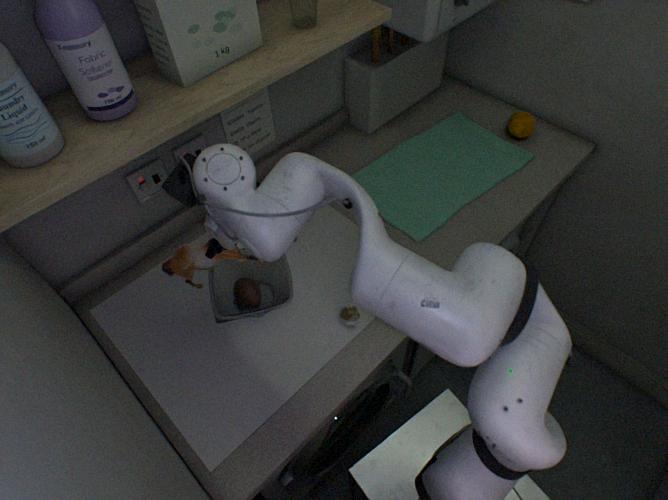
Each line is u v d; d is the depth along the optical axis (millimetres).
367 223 499
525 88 1424
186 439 874
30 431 280
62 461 292
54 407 363
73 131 731
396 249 491
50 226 939
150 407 916
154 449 656
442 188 1261
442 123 1435
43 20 614
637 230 1431
